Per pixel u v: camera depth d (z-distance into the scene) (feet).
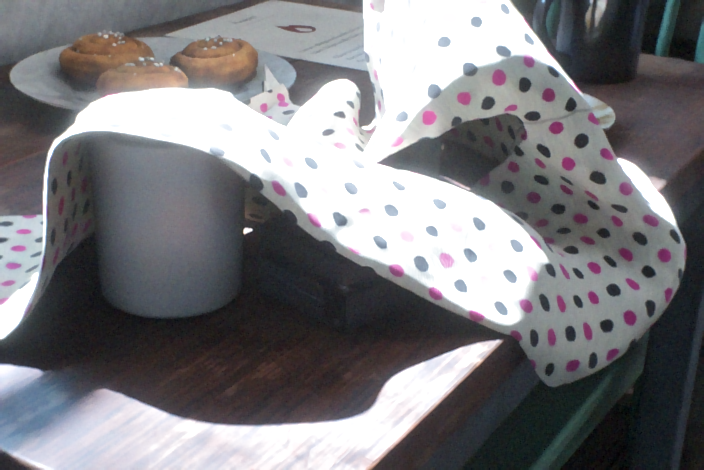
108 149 1.783
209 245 1.856
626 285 2.138
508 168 2.341
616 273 2.158
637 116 3.065
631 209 2.183
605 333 2.080
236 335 1.858
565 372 2.012
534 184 2.325
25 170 2.516
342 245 1.825
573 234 2.228
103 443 1.563
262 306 1.957
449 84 2.124
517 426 3.345
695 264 3.597
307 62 3.452
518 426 3.345
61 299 1.953
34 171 2.513
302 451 1.562
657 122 3.021
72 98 2.870
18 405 1.643
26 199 2.362
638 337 2.126
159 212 1.802
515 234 2.041
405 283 1.855
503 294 1.938
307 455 1.554
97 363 1.760
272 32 3.780
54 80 3.015
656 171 2.666
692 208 3.377
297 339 1.854
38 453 1.536
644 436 3.896
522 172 2.326
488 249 1.987
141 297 1.870
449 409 1.729
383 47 2.518
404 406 1.678
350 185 1.921
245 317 1.917
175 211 1.805
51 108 2.935
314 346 1.834
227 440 1.580
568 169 2.206
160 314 1.879
